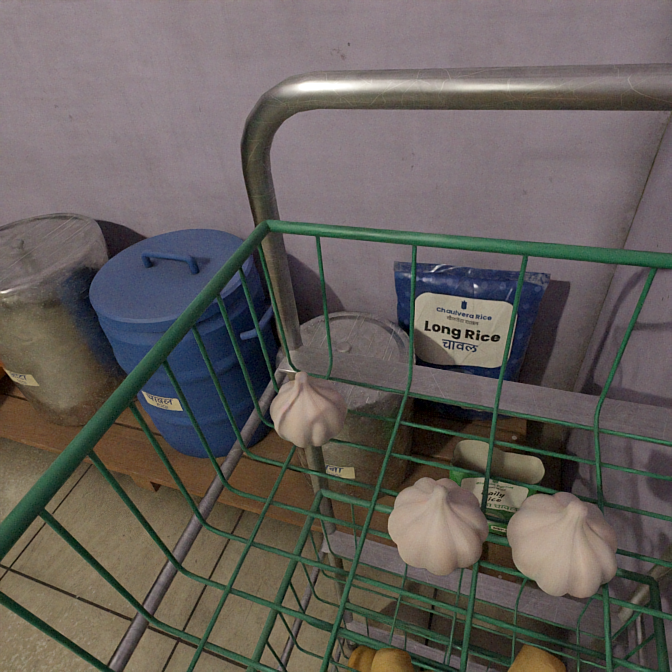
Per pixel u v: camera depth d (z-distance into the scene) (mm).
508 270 799
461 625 806
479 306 818
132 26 819
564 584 192
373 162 834
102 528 1004
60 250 961
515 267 875
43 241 996
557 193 766
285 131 851
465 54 684
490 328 833
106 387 1082
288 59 769
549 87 188
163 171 1000
